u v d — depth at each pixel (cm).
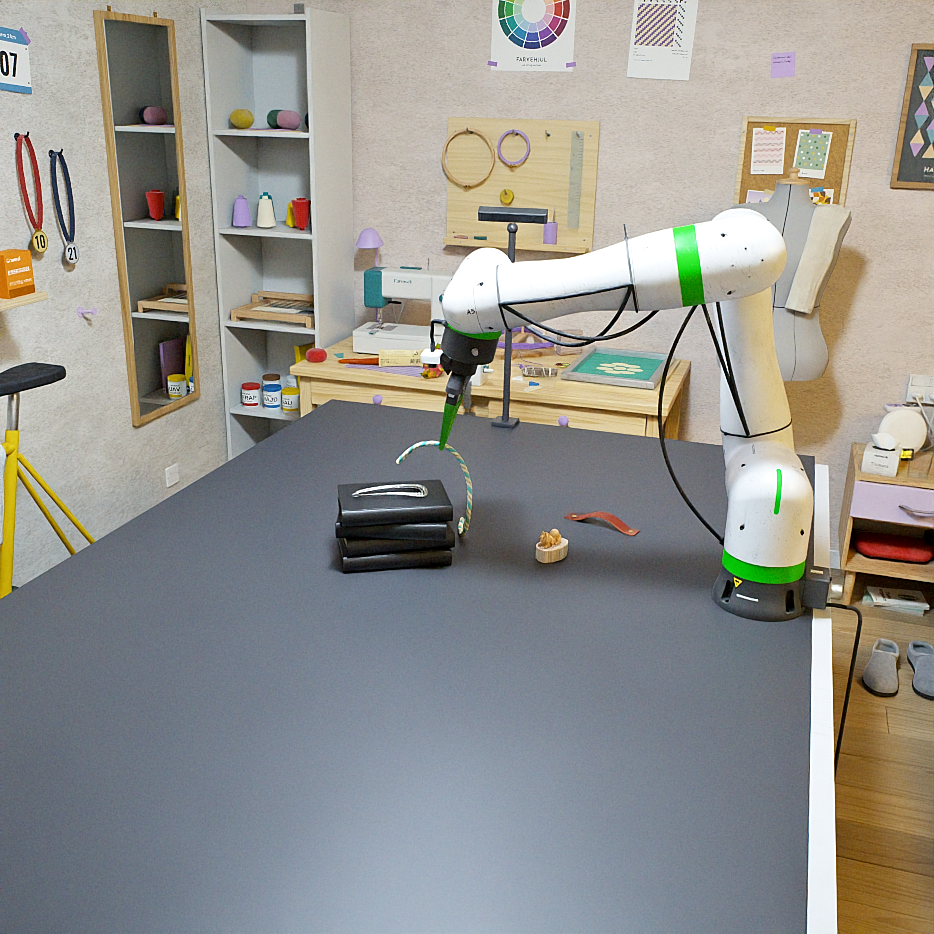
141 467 353.7
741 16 330.9
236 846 115.6
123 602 169.9
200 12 353.5
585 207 363.7
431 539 181.3
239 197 376.2
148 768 128.6
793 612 169.0
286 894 108.9
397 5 363.7
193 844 115.8
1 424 287.0
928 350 345.6
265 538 195.4
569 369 338.1
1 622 162.7
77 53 297.6
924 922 215.7
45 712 139.6
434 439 253.7
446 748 133.8
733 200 349.6
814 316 320.3
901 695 298.4
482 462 238.5
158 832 117.5
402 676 150.1
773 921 106.8
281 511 208.1
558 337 372.6
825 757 134.3
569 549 193.6
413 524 180.7
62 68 292.5
